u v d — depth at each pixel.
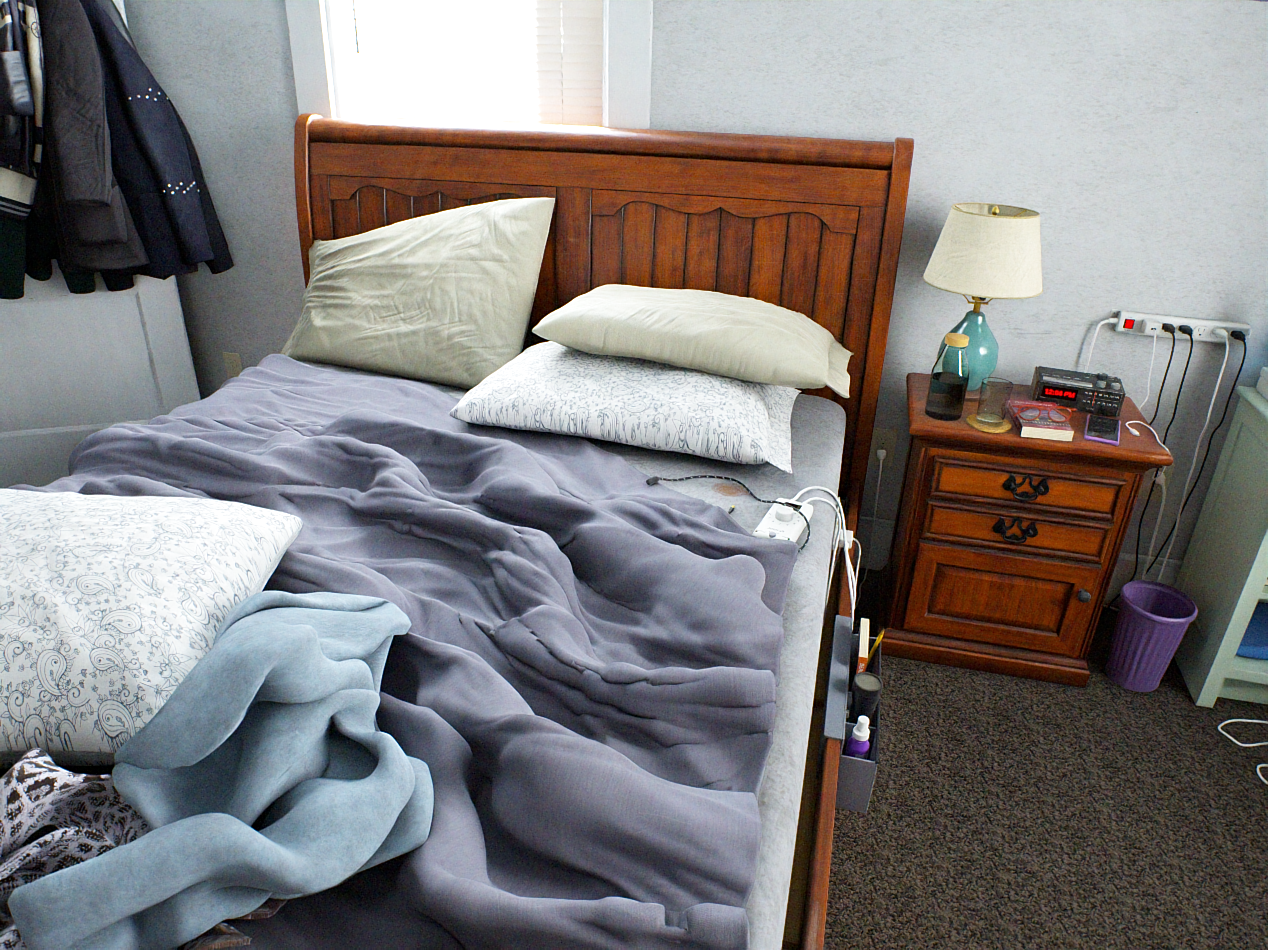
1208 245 2.009
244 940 0.744
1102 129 1.965
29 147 2.218
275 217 2.623
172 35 2.449
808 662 1.252
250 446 1.782
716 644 1.145
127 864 0.705
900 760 1.897
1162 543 2.353
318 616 1.048
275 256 2.683
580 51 2.211
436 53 2.303
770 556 1.337
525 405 1.816
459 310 2.157
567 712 1.086
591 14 2.165
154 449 1.658
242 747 0.889
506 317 2.160
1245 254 1.995
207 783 0.869
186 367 2.801
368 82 2.389
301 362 2.336
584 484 1.674
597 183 2.185
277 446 1.617
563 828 0.857
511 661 1.150
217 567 1.107
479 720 0.962
